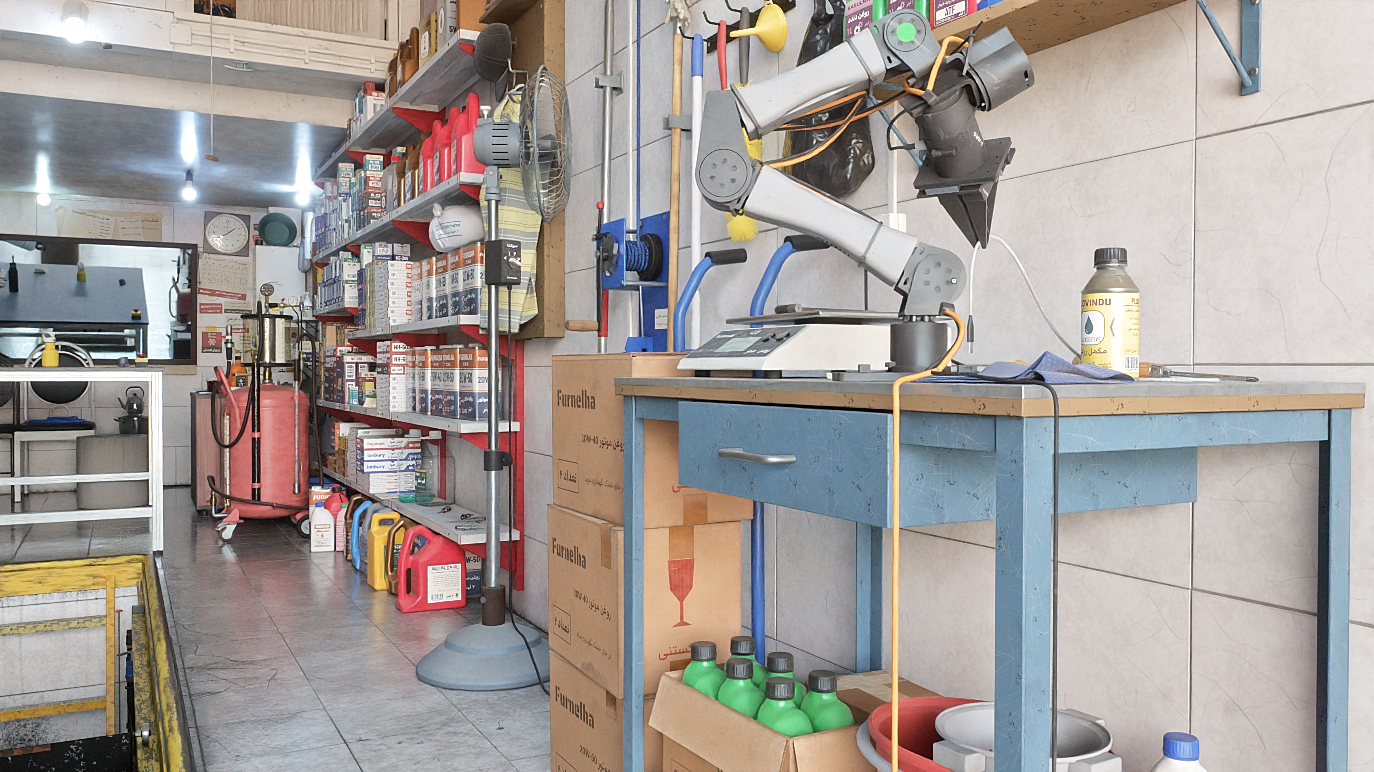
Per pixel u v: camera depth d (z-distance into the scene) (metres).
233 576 4.412
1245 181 1.309
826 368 1.525
